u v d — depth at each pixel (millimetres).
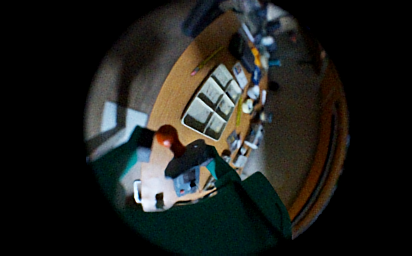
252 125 362
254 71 278
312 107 259
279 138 386
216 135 225
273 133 421
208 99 180
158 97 113
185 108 153
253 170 442
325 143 147
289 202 219
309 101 277
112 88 303
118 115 393
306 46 244
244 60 211
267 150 420
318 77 220
